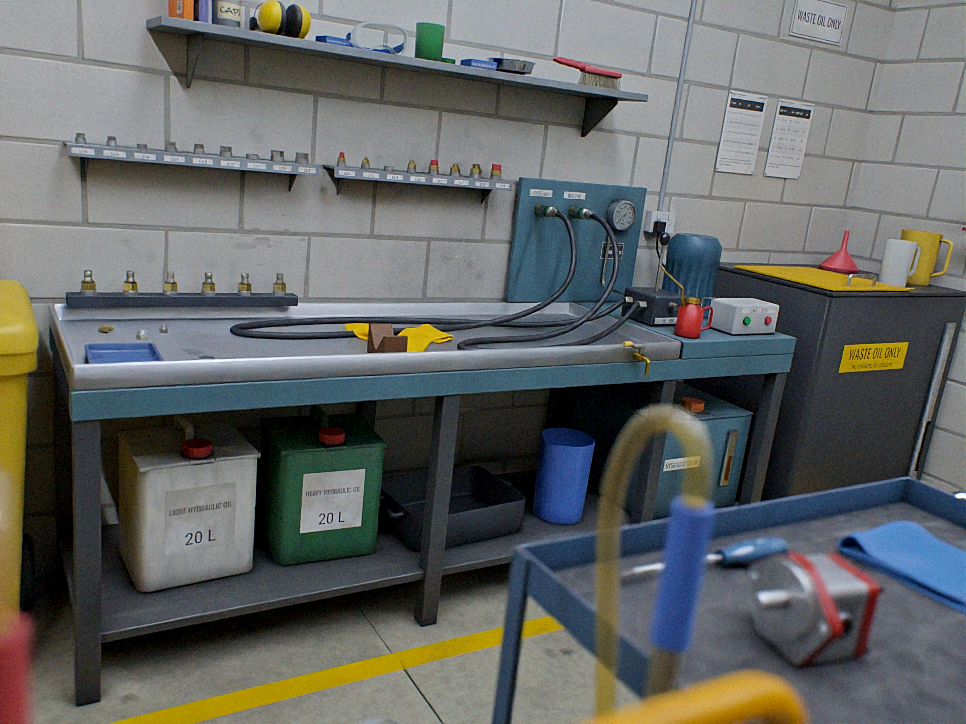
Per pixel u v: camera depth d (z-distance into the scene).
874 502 1.354
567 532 2.620
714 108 3.117
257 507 2.562
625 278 3.071
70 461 2.237
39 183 2.096
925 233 3.182
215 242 2.345
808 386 2.889
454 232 2.715
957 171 3.261
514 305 2.867
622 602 0.983
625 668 0.837
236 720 1.897
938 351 3.192
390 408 2.775
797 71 3.275
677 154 3.091
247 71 2.266
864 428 3.093
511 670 1.016
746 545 1.102
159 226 2.262
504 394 2.996
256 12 2.236
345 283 2.573
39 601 2.263
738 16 3.054
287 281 2.479
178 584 2.091
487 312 2.819
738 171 3.258
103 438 2.342
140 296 2.210
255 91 2.289
